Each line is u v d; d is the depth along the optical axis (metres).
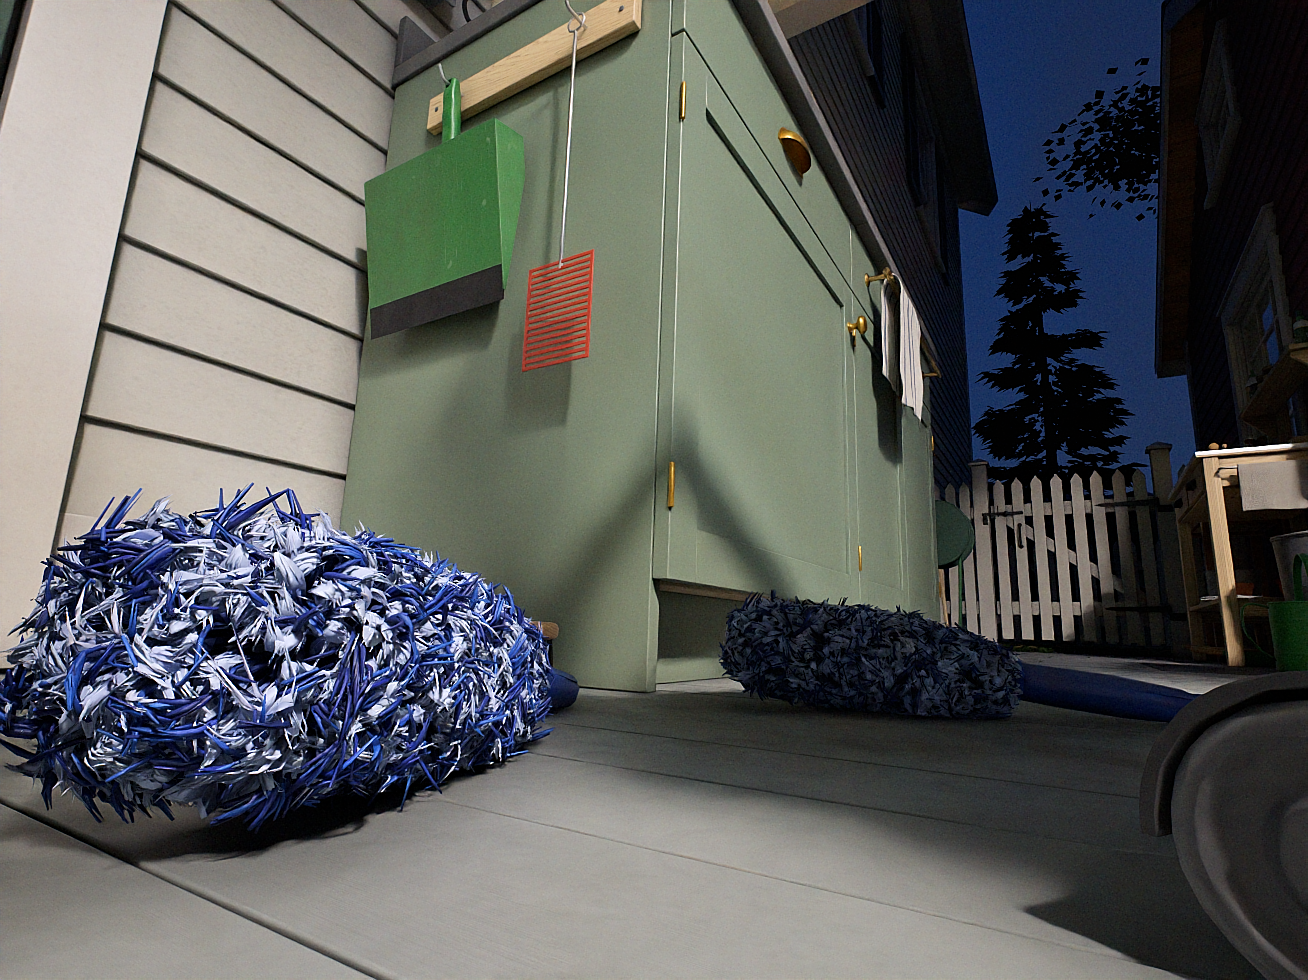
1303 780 0.109
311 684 0.157
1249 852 0.114
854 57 3.858
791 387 0.977
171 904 0.135
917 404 1.433
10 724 0.155
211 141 0.812
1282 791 0.111
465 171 0.808
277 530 0.172
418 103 0.997
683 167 0.716
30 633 0.612
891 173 4.572
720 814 0.215
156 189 0.759
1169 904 0.153
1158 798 0.125
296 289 0.888
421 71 1.008
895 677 0.506
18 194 0.628
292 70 0.906
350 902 0.138
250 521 0.174
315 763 0.168
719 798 0.236
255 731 0.149
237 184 0.832
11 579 0.604
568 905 0.141
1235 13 3.423
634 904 0.142
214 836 0.177
